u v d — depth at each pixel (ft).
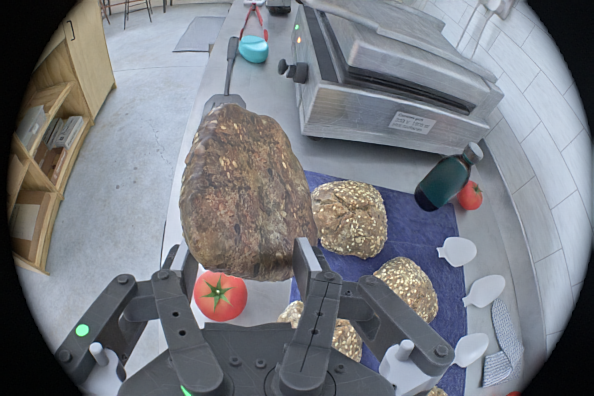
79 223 3.425
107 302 0.239
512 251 1.278
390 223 1.232
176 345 0.197
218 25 7.505
